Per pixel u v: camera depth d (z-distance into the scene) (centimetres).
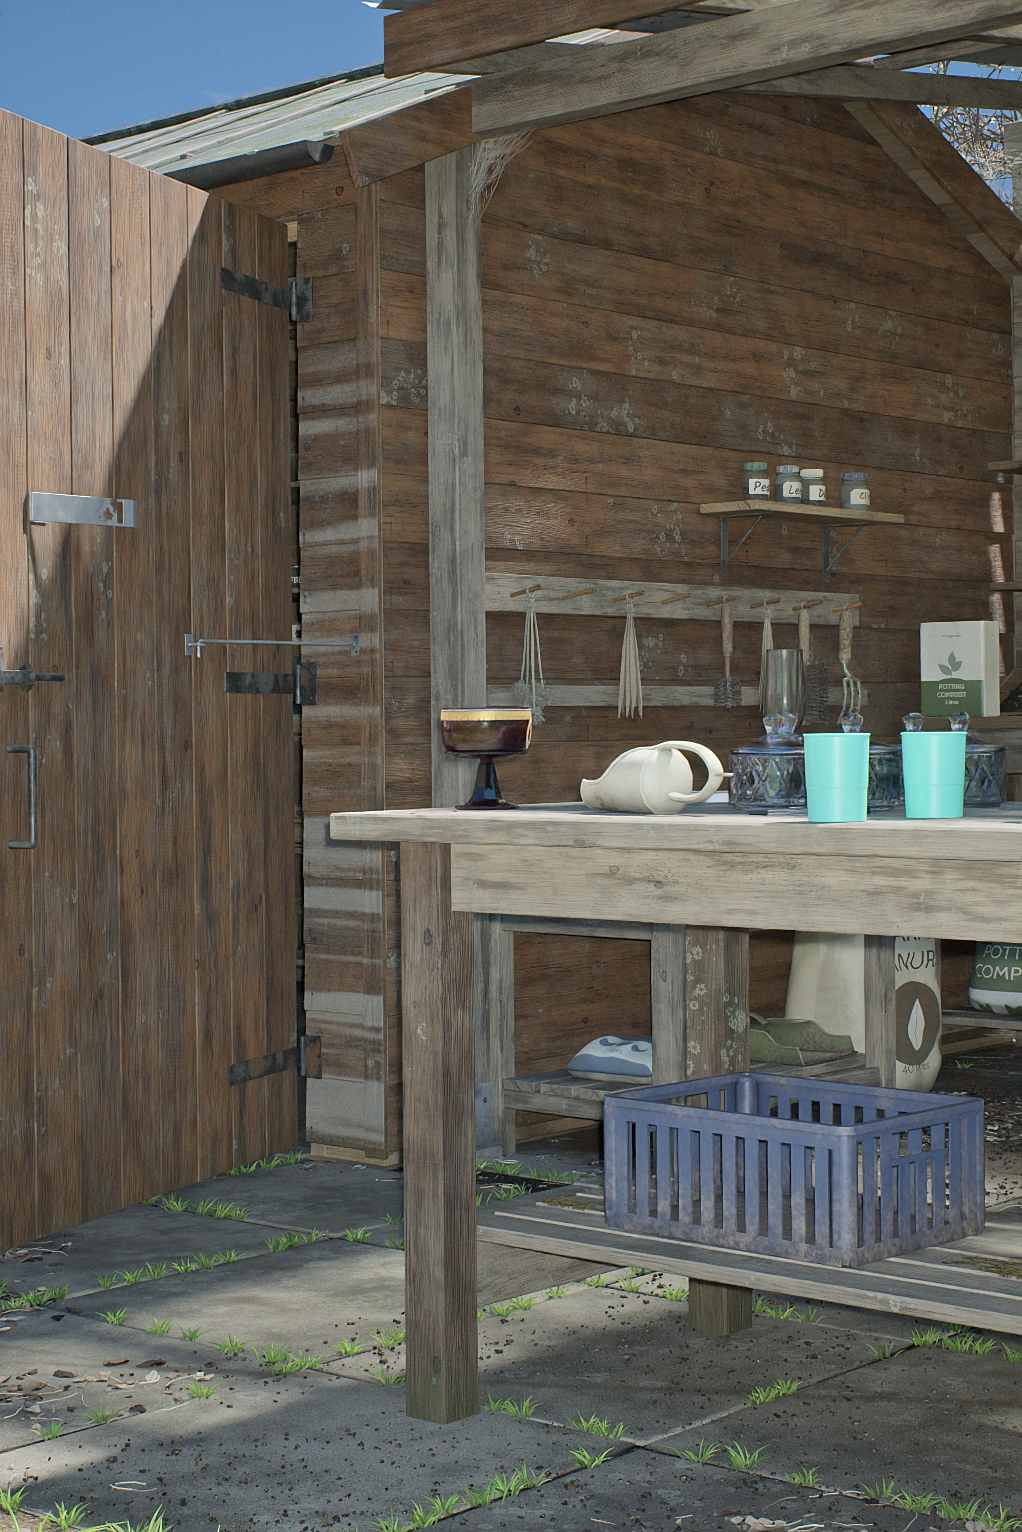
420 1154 320.3
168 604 468.0
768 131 603.7
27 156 423.7
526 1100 512.7
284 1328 371.0
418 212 511.7
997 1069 636.9
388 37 480.7
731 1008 364.5
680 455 577.6
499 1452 306.1
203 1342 363.3
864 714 634.8
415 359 511.0
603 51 478.9
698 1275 301.9
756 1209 306.9
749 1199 307.7
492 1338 363.7
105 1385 339.7
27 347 423.4
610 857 301.8
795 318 611.9
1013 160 683.5
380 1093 502.2
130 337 455.5
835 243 625.4
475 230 508.8
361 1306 384.4
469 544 507.5
